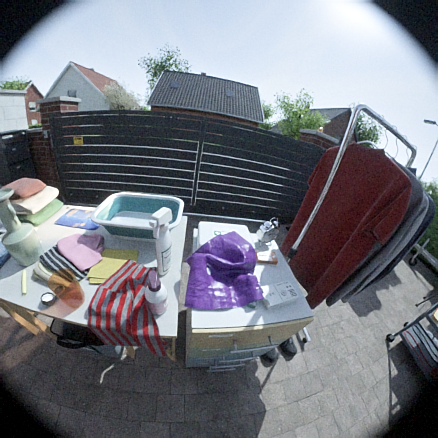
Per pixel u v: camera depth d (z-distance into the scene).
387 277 1.827
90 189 1.952
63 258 0.421
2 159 1.095
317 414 0.562
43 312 0.290
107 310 0.340
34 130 1.395
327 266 0.609
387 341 0.962
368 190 0.421
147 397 0.597
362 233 0.444
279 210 2.491
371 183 0.407
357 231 0.458
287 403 0.643
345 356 0.897
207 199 2.276
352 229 0.501
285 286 0.503
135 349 0.818
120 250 0.554
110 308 0.347
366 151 0.420
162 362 0.794
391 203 0.337
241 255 0.536
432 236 2.290
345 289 0.544
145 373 0.711
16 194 0.452
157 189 2.096
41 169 1.757
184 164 1.946
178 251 0.635
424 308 1.281
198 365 0.735
